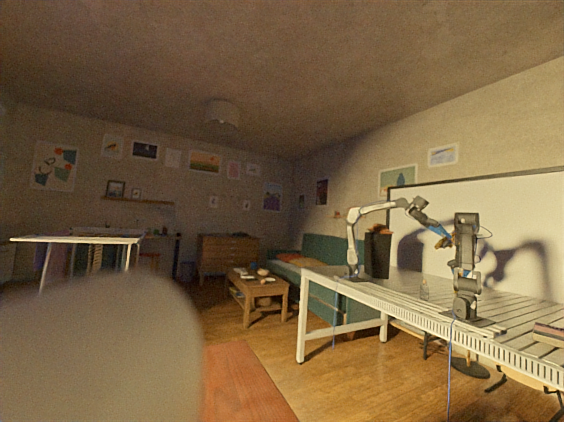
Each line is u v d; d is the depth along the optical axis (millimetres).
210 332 2133
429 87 2192
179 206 4055
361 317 2234
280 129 3466
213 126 2909
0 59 2214
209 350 587
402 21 1519
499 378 1724
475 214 957
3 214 3036
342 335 2266
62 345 52
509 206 1488
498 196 1544
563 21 1412
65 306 63
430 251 1908
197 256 3991
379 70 2013
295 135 3658
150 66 2187
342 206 3661
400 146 2839
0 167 2963
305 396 1420
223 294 3235
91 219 3475
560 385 592
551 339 734
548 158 1701
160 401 64
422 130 2606
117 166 3651
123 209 3670
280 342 2048
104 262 3069
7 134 3022
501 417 1343
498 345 718
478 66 1865
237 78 2283
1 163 2973
